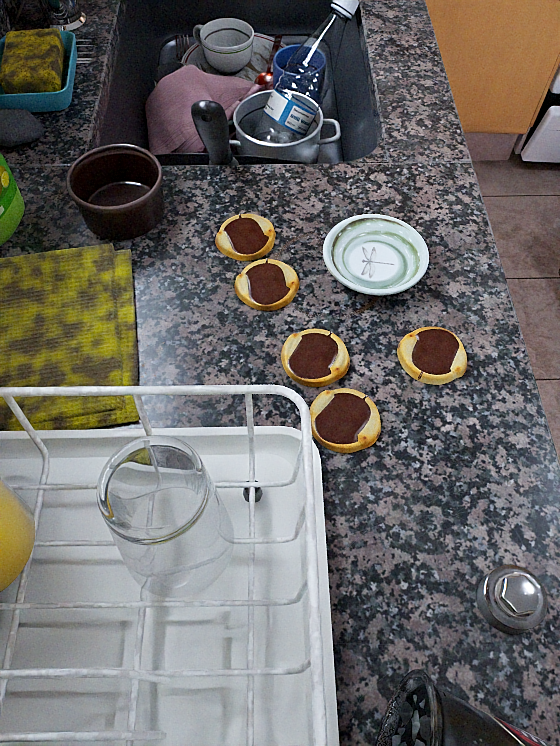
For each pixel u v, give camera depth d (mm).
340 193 616
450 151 652
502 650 393
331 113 986
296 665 384
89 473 451
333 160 929
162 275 558
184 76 898
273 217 598
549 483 453
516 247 1737
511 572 401
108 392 365
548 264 1703
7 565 371
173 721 367
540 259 1713
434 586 414
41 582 410
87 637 392
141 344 517
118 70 805
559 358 1537
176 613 400
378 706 376
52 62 665
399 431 475
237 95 949
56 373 494
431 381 495
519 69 1575
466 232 589
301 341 511
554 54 1537
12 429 470
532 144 1791
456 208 606
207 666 383
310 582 307
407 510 442
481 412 485
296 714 370
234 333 524
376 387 496
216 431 454
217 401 488
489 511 442
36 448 457
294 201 610
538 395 493
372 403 479
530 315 1608
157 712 370
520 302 1631
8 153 645
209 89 940
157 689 376
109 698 373
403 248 562
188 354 512
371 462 461
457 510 442
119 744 361
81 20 770
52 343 510
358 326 528
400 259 557
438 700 310
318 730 273
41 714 369
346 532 433
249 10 1059
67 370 496
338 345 509
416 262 548
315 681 283
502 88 1622
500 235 1761
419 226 592
